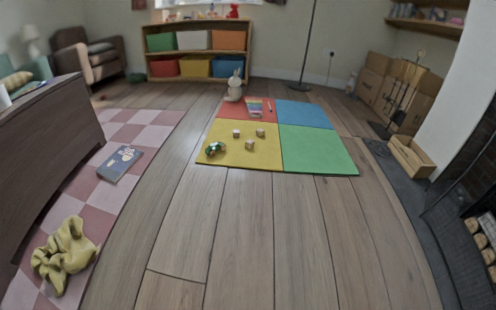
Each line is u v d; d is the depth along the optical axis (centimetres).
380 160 82.6
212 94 135.3
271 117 108.7
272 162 75.4
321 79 185.6
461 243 36.0
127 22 140.9
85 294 22.0
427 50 98.9
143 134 83.8
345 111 134.4
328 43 159.0
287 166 74.1
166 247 41.7
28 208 25.2
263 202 59.5
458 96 51.6
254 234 49.3
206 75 157.0
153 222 47.4
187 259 40.1
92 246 32.5
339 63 172.1
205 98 127.9
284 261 42.6
